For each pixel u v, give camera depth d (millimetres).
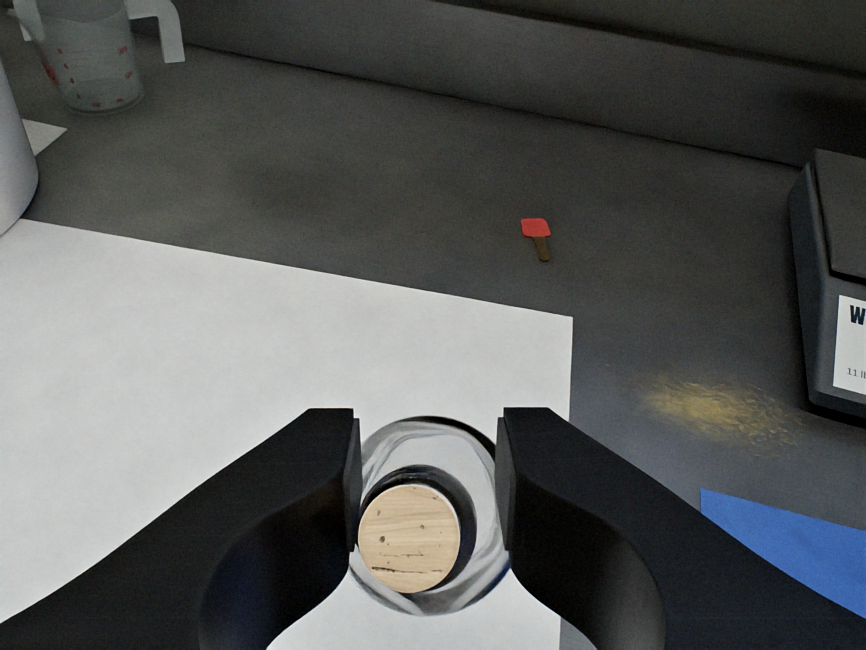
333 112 612
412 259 485
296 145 572
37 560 318
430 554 94
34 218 483
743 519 361
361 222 509
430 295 460
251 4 629
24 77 613
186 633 70
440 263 484
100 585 76
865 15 524
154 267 458
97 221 486
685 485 374
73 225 481
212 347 414
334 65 653
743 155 615
